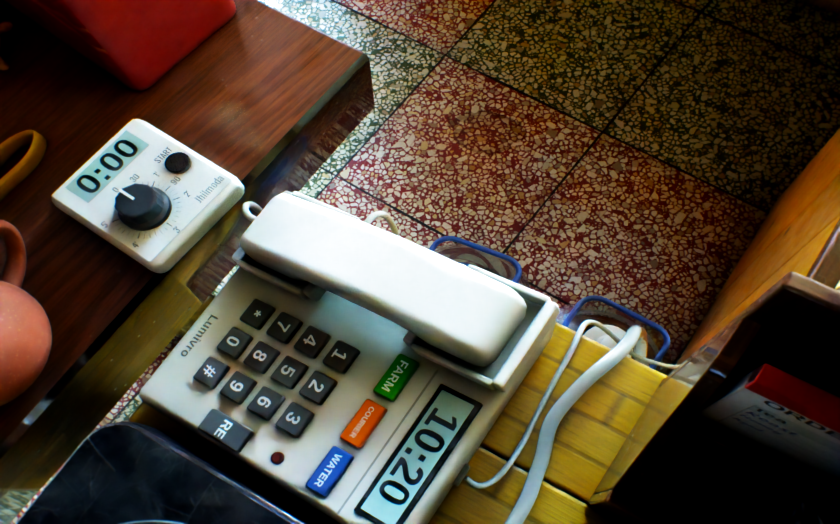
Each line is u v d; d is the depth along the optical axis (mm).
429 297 437
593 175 1329
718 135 1336
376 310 445
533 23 1442
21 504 535
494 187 1335
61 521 451
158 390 493
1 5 590
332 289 457
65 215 525
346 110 583
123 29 501
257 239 486
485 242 1302
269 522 442
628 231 1290
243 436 461
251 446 462
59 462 543
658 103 1366
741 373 383
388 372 458
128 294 502
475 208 1325
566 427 492
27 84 564
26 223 525
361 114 615
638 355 586
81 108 553
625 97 1375
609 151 1342
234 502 447
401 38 1453
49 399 485
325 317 488
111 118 548
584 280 1267
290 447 456
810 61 1371
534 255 1288
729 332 327
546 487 480
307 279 467
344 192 1354
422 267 445
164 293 522
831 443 320
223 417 470
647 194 1309
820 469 365
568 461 485
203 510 447
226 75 553
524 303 446
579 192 1320
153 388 494
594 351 507
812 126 1329
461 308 433
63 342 494
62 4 459
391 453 441
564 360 498
